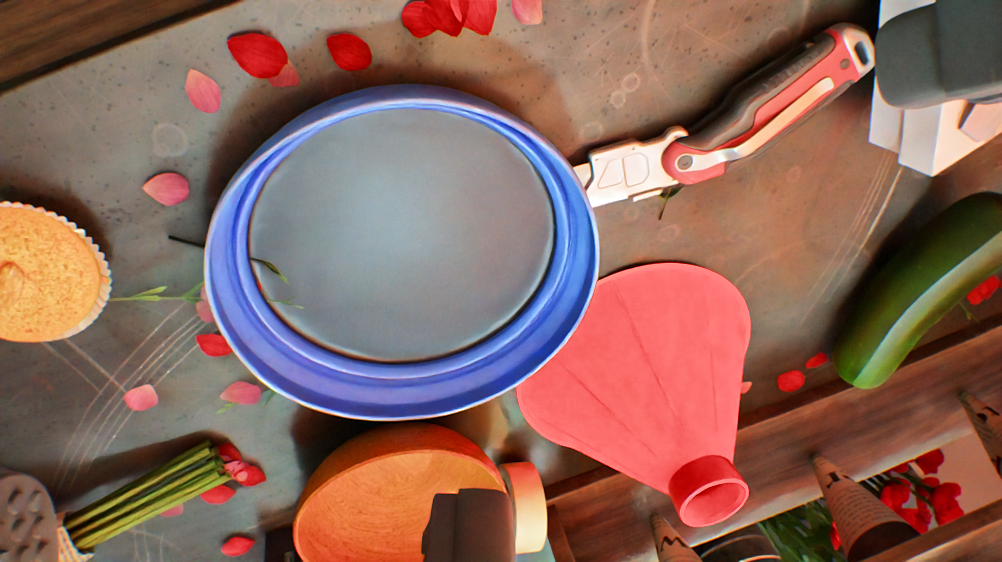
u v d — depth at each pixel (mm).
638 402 361
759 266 407
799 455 513
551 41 299
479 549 78
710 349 374
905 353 421
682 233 378
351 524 416
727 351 384
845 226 405
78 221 294
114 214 297
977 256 372
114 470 380
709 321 382
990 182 414
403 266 338
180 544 428
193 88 272
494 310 371
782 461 513
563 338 352
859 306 430
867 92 353
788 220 391
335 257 329
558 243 346
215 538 432
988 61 169
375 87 284
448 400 372
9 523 88
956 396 522
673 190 360
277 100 285
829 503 484
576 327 347
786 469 520
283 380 339
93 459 372
